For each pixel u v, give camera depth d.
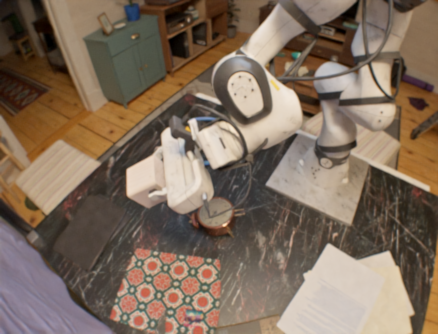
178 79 2.756
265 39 0.459
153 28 2.194
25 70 3.299
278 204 0.818
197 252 0.712
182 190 0.428
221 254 0.708
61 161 1.405
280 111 0.416
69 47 1.849
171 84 2.689
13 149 1.732
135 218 0.782
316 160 0.798
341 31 2.898
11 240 0.537
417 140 2.124
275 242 0.731
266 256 0.703
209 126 0.441
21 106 2.571
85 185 0.865
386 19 0.441
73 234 0.715
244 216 0.790
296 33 0.445
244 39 3.527
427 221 0.752
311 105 2.180
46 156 1.435
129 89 2.290
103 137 2.143
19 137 2.188
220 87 0.386
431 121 1.867
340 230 0.750
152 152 0.972
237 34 3.667
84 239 0.706
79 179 1.312
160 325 0.573
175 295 0.626
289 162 0.913
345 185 0.843
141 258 0.692
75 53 1.935
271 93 0.402
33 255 0.624
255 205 0.816
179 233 0.751
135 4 2.077
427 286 0.605
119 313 0.584
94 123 2.279
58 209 0.794
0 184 1.609
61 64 2.757
